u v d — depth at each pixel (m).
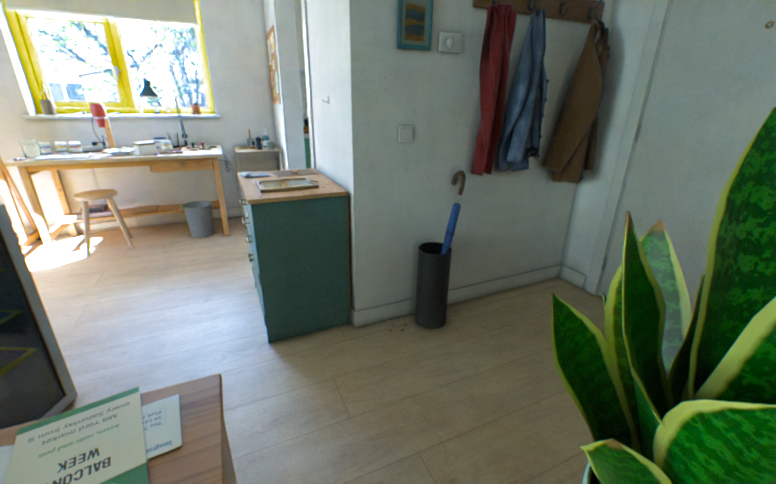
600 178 2.281
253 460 1.283
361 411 1.491
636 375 0.225
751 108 1.596
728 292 0.246
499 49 1.715
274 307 1.843
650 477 0.227
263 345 1.881
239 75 3.499
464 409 1.508
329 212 1.795
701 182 1.801
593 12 1.990
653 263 0.326
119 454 0.493
